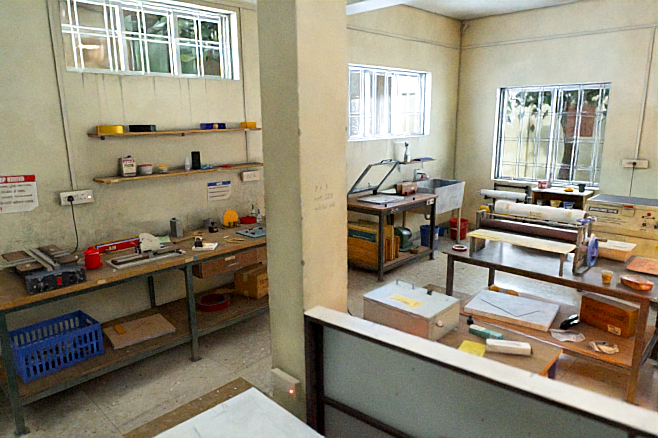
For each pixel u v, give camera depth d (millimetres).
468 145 6805
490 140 6558
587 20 5478
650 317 3961
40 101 2989
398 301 2209
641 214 4124
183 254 3208
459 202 6066
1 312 2422
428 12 5949
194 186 3884
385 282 4857
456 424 1731
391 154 5823
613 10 5282
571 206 5705
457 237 6248
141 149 3513
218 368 3236
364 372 1974
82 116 3182
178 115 3688
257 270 3978
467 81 6649
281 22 1882
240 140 4150
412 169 6215
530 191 6285
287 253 2110
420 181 6161
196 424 1985
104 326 3392
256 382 3061
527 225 3219
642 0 5081
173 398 2897
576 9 5539
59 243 3195
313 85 1935
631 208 4158
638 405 2767
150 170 3461
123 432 2590
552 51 5800
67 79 3083
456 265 5376
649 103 5193
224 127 3826
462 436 1724
